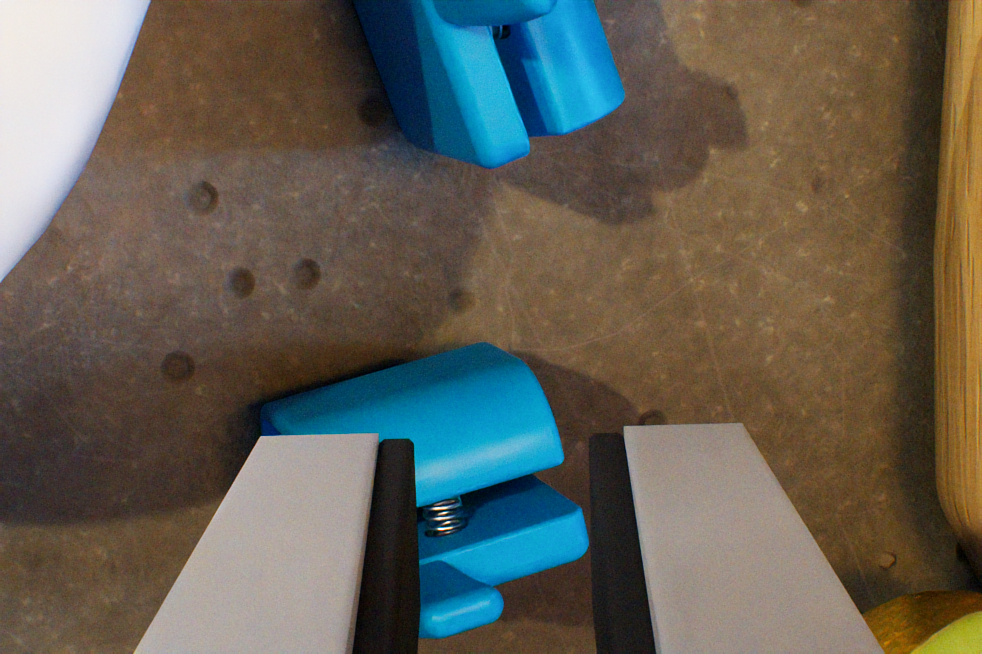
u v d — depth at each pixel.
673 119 0.322
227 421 0.310
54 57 0.222
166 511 0.310
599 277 0.323
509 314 0.320
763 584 0.108
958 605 0.308
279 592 0.109
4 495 0.303
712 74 0.323
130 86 0.300
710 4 0.321
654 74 0.321
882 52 0.330
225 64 0.303
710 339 0.329
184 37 0.301
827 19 0.327
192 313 0.307
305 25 0.305
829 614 0.105
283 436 0.131
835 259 0.333
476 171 0.315
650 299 0.325
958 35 0.317
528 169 0.317
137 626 0.311
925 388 0.340
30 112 0.222
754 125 0.326
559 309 0.322
